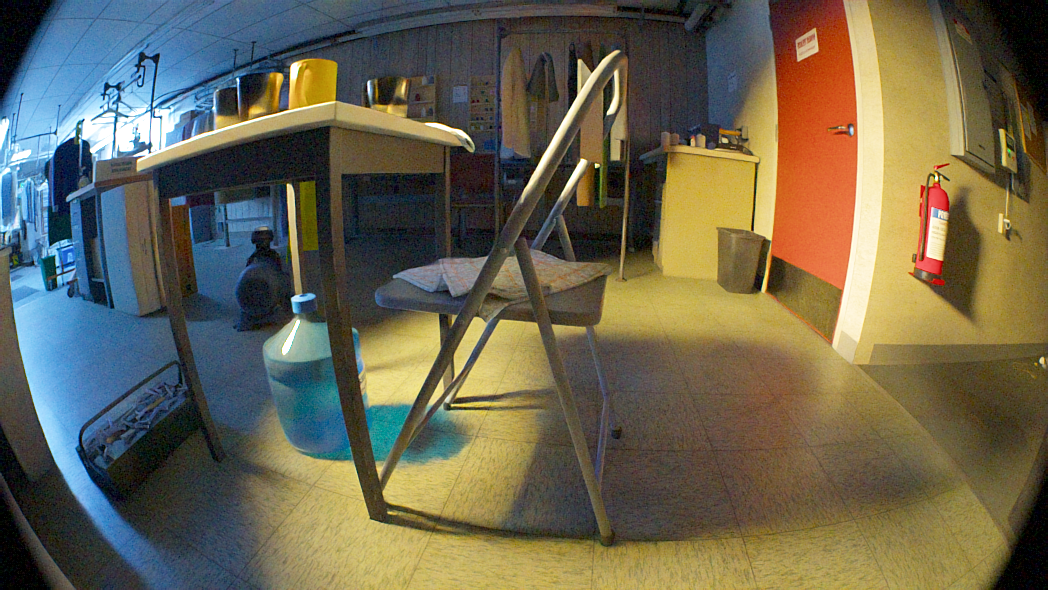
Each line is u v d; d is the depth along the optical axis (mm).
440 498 780
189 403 850
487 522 720
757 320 1869
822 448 850
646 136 3724
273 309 1751
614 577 580
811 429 943
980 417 725
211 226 4890
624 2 3125
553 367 579
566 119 460
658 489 800
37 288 2276
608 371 1372
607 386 966
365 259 3179
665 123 3651
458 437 1000
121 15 1438
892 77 953
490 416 1101
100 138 4664
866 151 1184
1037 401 567
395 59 3866
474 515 737
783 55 1802
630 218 3658
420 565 601
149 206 1691
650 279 2651
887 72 953
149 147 1962
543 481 845
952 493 501
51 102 1865
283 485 747
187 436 820
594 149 572
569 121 458
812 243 1740
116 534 421
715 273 2672
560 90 3730
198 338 1482
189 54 2986
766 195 2324
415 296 638
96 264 1786
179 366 884
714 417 1064
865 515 580
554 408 1147
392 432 1001
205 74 3842
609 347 1571
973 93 728
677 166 2520
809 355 1433
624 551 638
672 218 2624
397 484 810
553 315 580
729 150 2474
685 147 2447
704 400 1160
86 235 1739
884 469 699
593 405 1160
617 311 1998
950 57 741
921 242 1027
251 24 2835
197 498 631
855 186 1308
